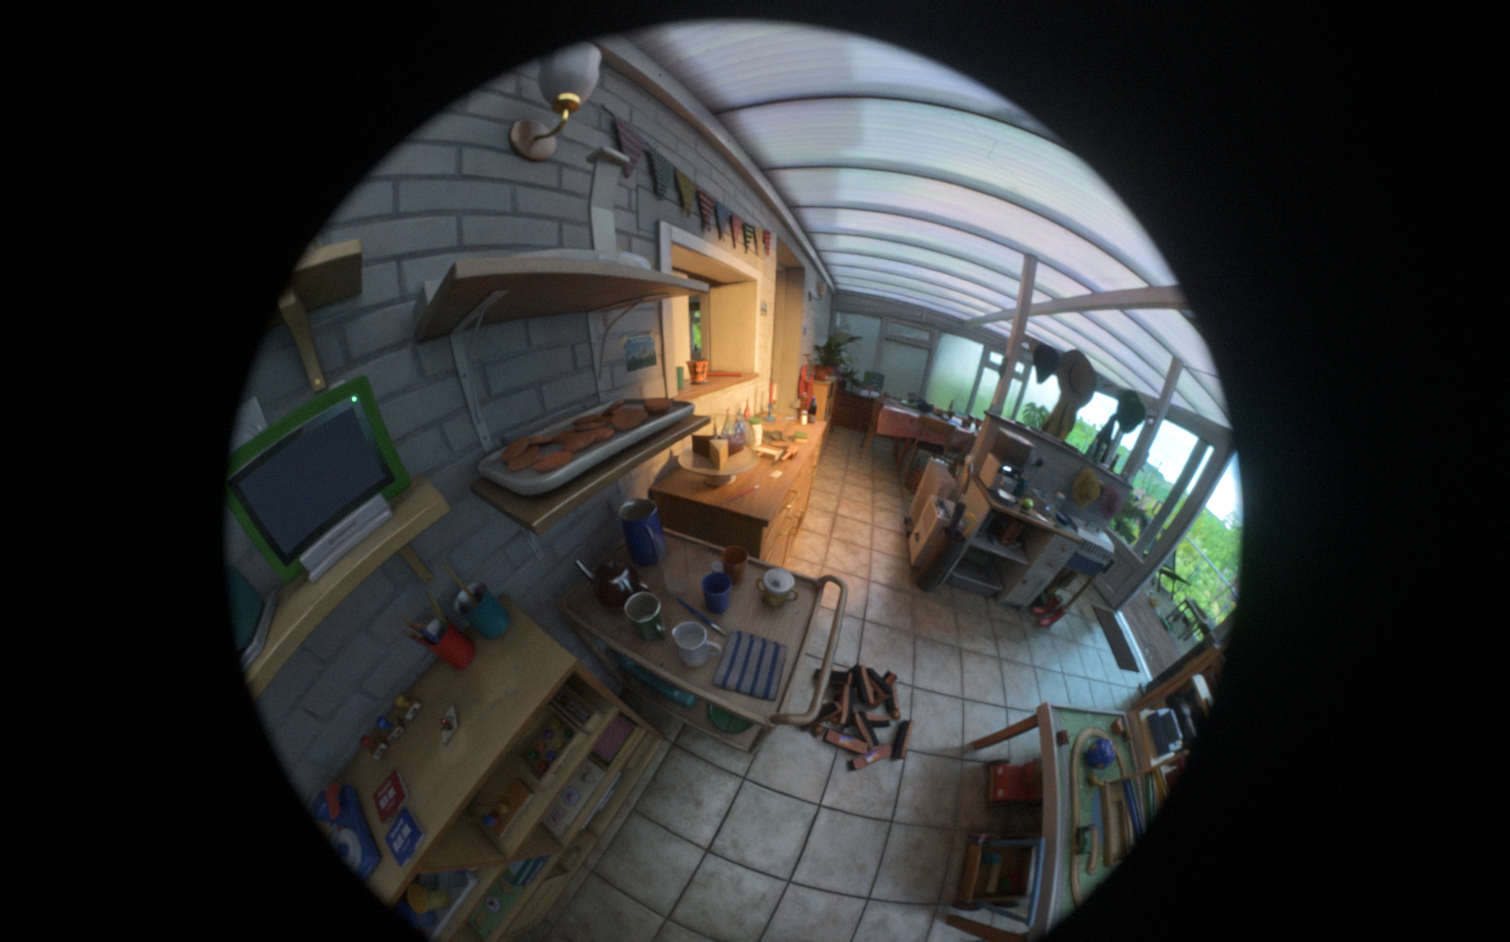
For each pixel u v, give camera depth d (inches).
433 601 12.23
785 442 50.91
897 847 20.71
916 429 100.86
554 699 20.88
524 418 17.90
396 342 6.71
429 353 9.03
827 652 20.29
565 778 16.00
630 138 9.34
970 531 52.38
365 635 7.95
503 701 12.57
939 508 58.89
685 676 21.14
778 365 94.35
